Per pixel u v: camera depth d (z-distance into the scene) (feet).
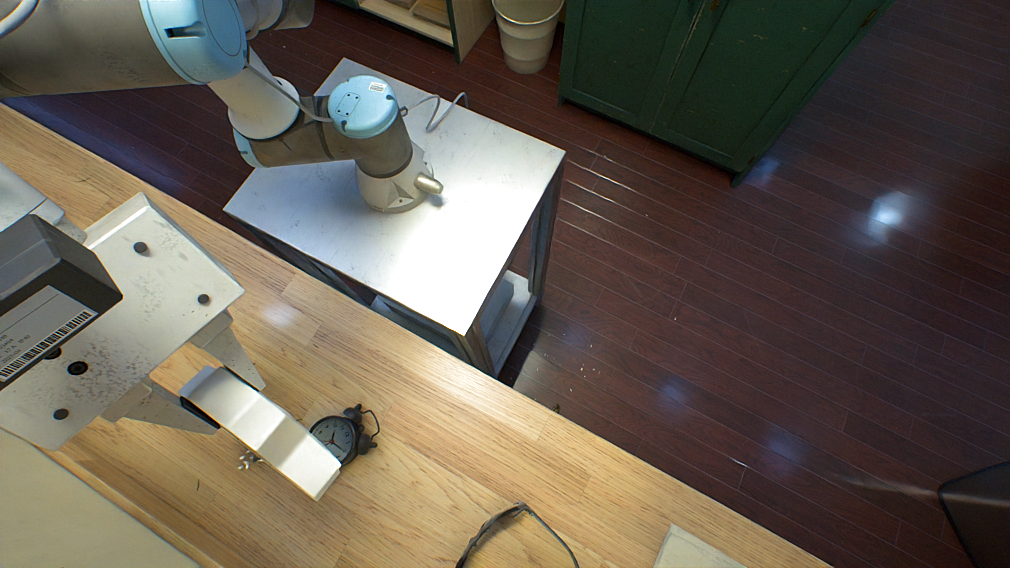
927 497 4.783
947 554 4.614
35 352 0.653
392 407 2.319
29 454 2.069
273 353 2.418
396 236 2.574
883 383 5.167
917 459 4.903
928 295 5.498
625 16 4.689
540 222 3.490
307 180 2.702
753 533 2.108
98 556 1.708
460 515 2.152
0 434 2.097
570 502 2.164
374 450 2.253
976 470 4.862
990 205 5.879
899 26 6.879
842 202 5.924
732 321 5.429
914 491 4.802
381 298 5.076
